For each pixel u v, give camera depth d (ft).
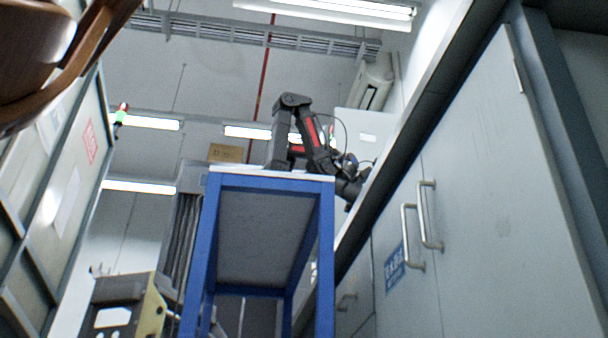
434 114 3.667
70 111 8.151
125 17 2.717
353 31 15.229
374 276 4.409
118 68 16.643
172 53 16.073
